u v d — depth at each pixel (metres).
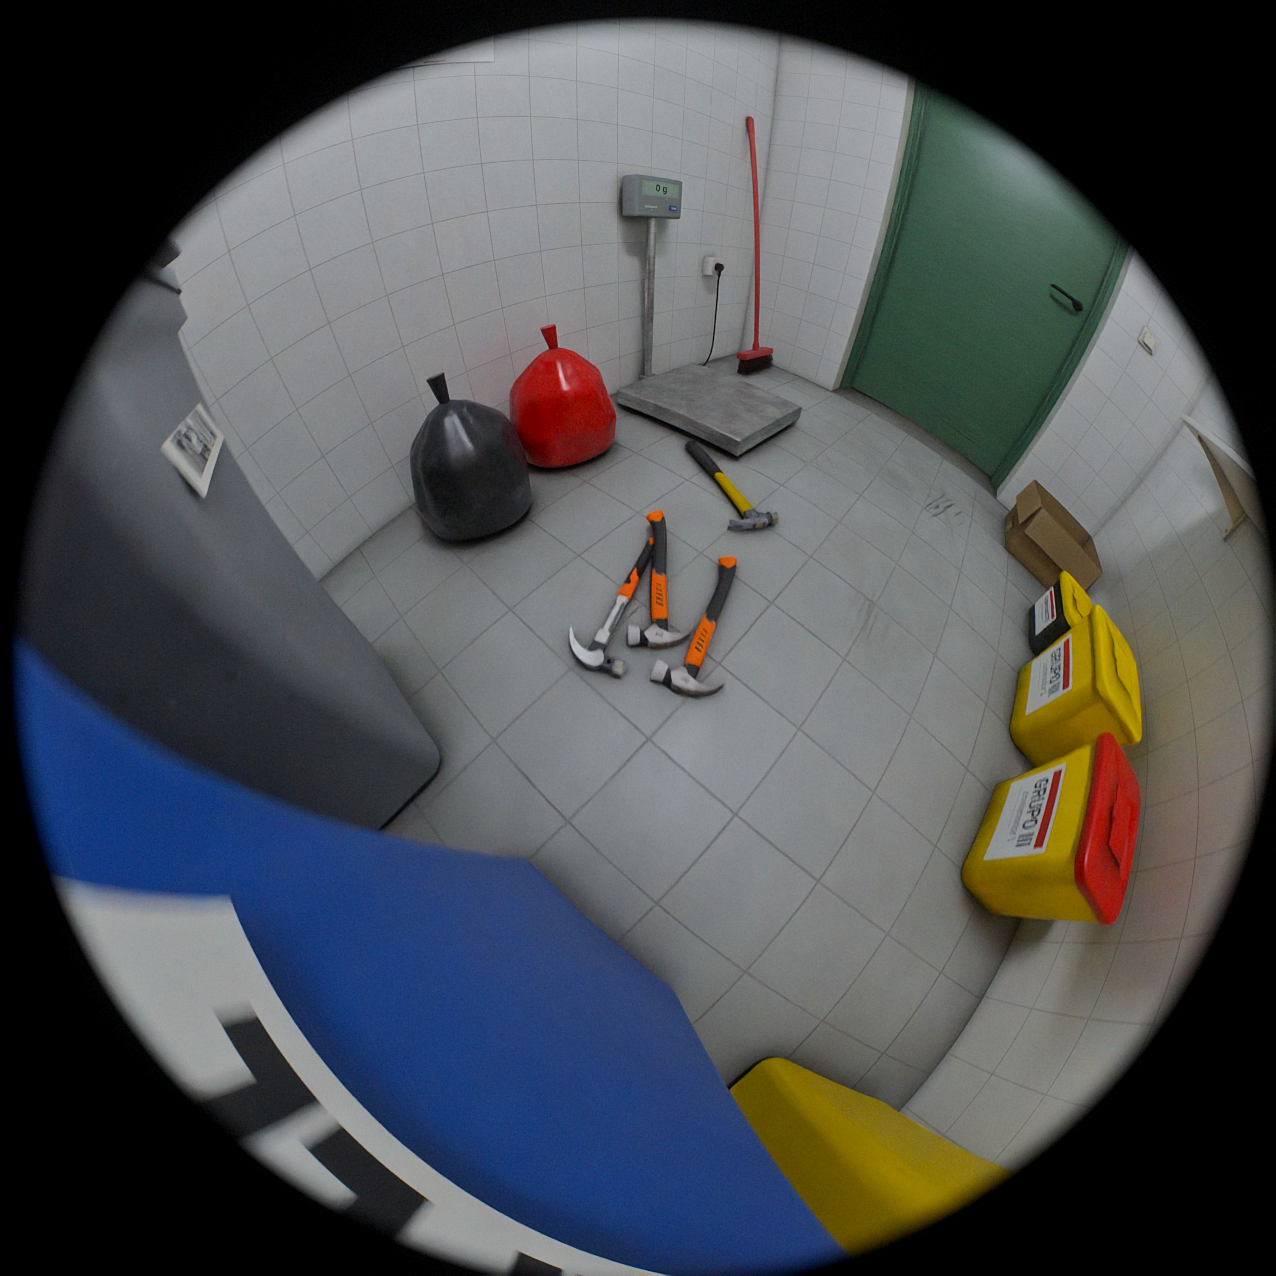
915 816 0.571
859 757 0.629
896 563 0.863
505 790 0.596
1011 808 0.479
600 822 0.579
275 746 0.256
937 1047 0.320
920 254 0.668
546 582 0.796
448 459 0.631
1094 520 0.737
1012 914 0.387
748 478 0.985
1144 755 0.301
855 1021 0.392
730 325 1.347
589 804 0.592
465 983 0.127
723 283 1.102
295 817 0.115
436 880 0.204
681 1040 0.237
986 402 0.971
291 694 0.251
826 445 1.116
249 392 0.356
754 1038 0.397
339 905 0.099
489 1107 0.058
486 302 0.646
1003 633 0.775
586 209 0.554
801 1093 0.240
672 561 0.828
